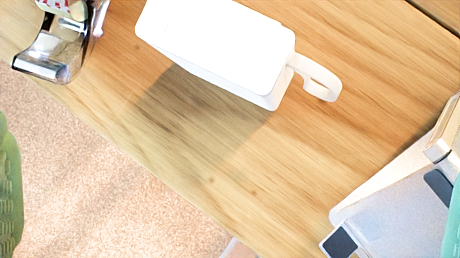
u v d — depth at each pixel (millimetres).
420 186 264
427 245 283
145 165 363
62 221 1152
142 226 1137
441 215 265
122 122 364
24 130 1163
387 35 350
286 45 236
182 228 1129
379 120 349
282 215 354
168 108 362
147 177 1137
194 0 239
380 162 349
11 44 372
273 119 356
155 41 241
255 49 237
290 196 354
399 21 349
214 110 359
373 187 344
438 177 252
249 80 237
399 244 298
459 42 346
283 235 354
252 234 356
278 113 355
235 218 357
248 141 357
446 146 249
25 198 1160
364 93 351
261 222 355
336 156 352
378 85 350
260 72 236
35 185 1159
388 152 349
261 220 355
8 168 122
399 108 348
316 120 353
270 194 355
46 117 1159
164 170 361
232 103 358
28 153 1161
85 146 1150
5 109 1167
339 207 347
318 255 352
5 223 117
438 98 346
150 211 1136
